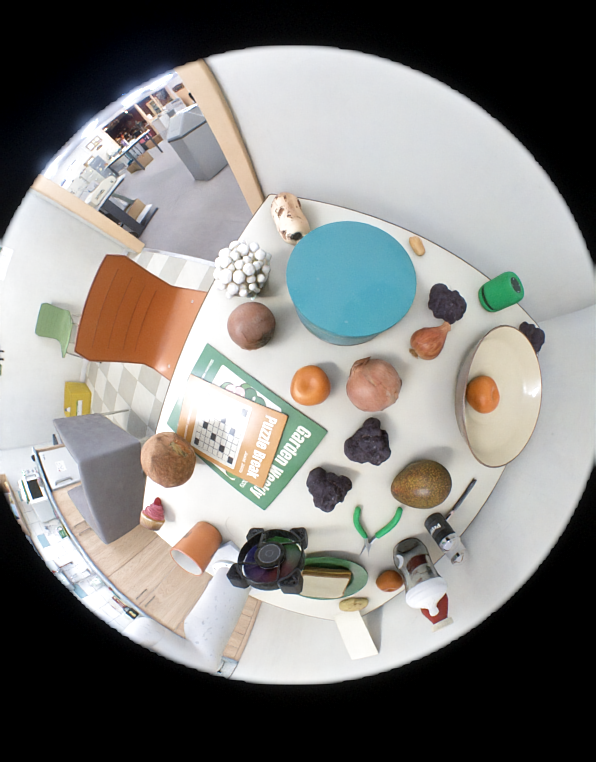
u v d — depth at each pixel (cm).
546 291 13.0
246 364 28.8
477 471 20.3
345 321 19.2
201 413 28.9
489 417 20.3
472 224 17.5
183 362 31.2
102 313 40.1
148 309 56.0
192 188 134.2
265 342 24.2
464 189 13.1
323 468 25.6
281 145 20.0
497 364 20.2
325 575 20.8
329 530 24.5
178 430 29.7
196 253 121.9
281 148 20.7
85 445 56.7
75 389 124.6
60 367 111.8
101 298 38.1
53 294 80.7
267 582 14.6
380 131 11.8
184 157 98.4
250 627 46.1
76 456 46.5
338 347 26.3
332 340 24.0
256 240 30.1
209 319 30.6
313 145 18.6
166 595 46.4
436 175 14.2
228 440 27.7
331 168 22.4
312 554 24.5
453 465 21.6
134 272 44.9
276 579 15.1
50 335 88.3
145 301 53.6
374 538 22.1
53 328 89.9
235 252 21.7
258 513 26.9
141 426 122.4
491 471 19.5
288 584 14.2
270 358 28.1
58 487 54.3
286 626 34.7
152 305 56.8
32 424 72.0
